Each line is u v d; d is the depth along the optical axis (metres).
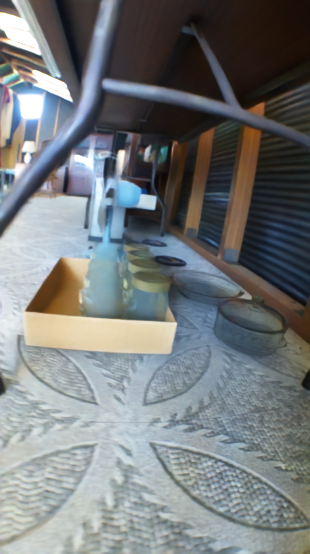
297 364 0.474
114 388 0.363
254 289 0.844
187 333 0.557
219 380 0.411
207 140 1.492
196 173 1.560
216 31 0.410
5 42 2.998
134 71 0.694
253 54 0.469
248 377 0.425
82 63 0.645
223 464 0.251
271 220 0.908
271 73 0.537
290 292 0.773
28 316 0.403
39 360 0.391
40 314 0.405
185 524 0.176
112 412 0.317
